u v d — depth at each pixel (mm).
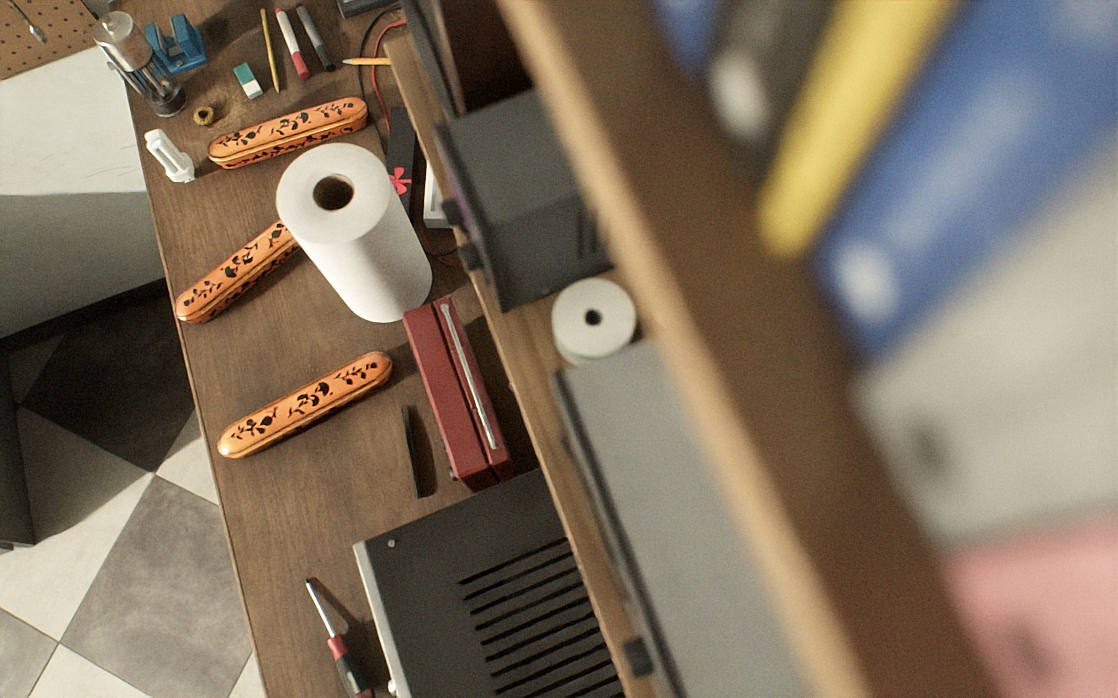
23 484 1904
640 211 163
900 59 104
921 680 132
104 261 1854
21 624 1809
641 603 431
